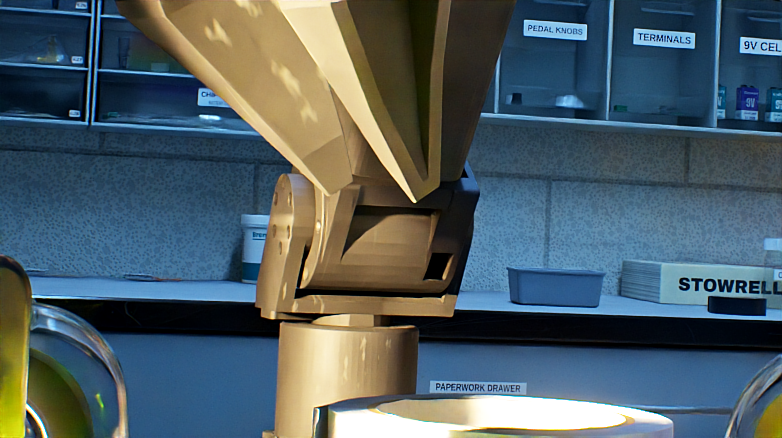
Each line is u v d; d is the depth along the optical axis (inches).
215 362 66.03
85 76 82.25
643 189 92.06
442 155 26.76
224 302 65.86
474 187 27.22
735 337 71.18
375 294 29.95
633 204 91.89
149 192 85.32
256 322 66.08
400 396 22.72
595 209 91.33
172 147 85.68
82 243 84.42
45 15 79.69
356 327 28.07
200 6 19.38
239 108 19.85
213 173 86.17
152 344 65.43
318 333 27.99
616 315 69.97
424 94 18.82
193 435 65.74
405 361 28.45
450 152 26.77
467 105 26.29
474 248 89.55
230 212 86.33
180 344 65.70
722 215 93.19
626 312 71.95
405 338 28.44
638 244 91.90
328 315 28.52
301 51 20.18
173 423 65.56
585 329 69.50
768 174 93.95
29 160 83.88
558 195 90.81
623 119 91.54
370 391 27.97
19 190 83.72
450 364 68.50
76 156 84.46
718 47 87.67
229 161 86.39
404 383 28.43
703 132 87.75
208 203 86.06
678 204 92.55
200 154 86.02
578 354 69.89
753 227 93.64
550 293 74.28
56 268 84.07
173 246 85.56
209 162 86.13
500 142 90.07
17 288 13.71
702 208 92.90
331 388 27.89
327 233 26.92
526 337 68.85
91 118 78.95
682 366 71.04
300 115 20.07
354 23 17.25
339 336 27.91
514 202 90.18
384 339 28.10
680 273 82.87
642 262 86.29
